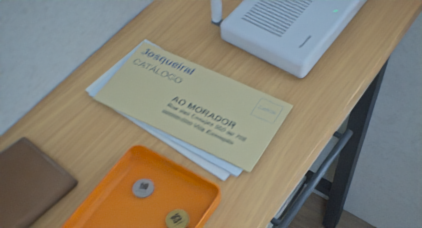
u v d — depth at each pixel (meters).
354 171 1.278
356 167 1.351
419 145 1.164
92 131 0.675
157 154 0.633
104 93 0.699
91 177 0.641
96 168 0.647
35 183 0.614
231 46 0.756
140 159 0.651
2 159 0.630
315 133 0.680
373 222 1.490
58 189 0.612
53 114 0.688
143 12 0.788
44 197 0.605
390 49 0.774
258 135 0.669
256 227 0.611
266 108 0.691
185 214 0.611
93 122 0.683
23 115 0.690
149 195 0.624
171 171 0.642
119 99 0.694
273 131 0.673
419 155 1.187
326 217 1.443
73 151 0.659
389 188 1.336
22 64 0.648
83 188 0.633
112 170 0.621
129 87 0.705
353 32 0.775
